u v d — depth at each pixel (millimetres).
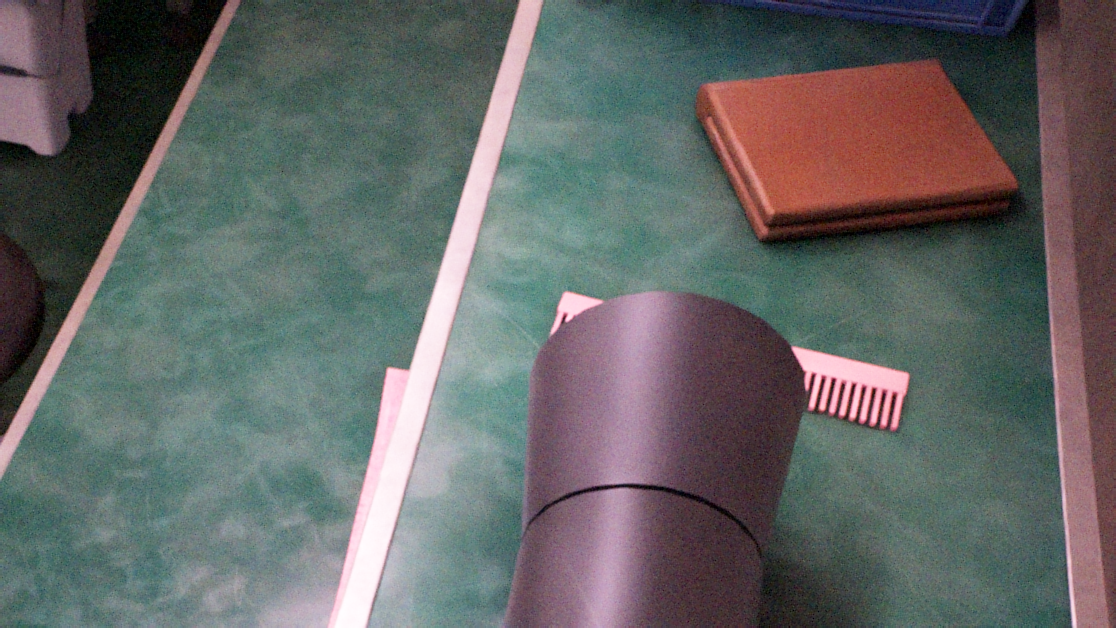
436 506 480
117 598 854
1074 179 810
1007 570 469
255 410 951
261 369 974
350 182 1098
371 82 1175
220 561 873
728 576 366
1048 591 464
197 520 892
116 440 931
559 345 424
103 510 895
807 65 637
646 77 630
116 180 2332
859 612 457
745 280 552
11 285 1495
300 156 1115
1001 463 498
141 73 2508
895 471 494
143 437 934
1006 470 496
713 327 402
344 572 867
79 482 909
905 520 481
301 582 865
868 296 548
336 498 906
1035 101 623
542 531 387
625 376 397
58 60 2186
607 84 627
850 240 567
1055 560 472
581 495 382
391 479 487
